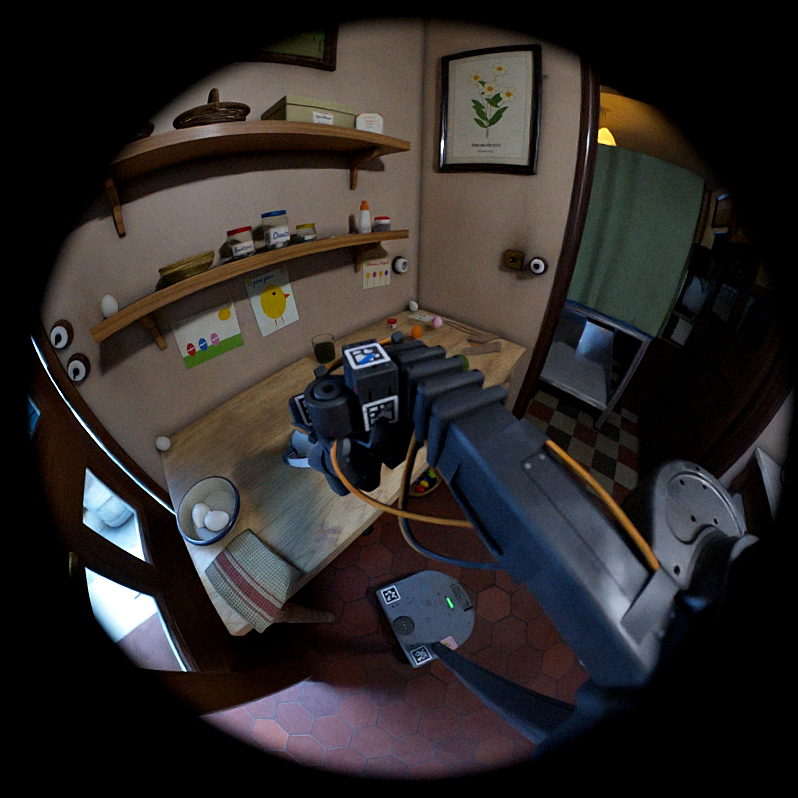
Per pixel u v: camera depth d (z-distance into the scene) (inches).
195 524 15.08
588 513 4.09
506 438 5.55
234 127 10.05
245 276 23.78
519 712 3.87
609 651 2.21
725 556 2.05
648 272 36.44
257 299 26.38
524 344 41.12
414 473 22.01
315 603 33.16
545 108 17.11
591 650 2.60
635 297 41.44
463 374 7.23
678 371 47.99
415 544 7.02
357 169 25.48
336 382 8.13
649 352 58.59
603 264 42.72
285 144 16.34
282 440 24.10
